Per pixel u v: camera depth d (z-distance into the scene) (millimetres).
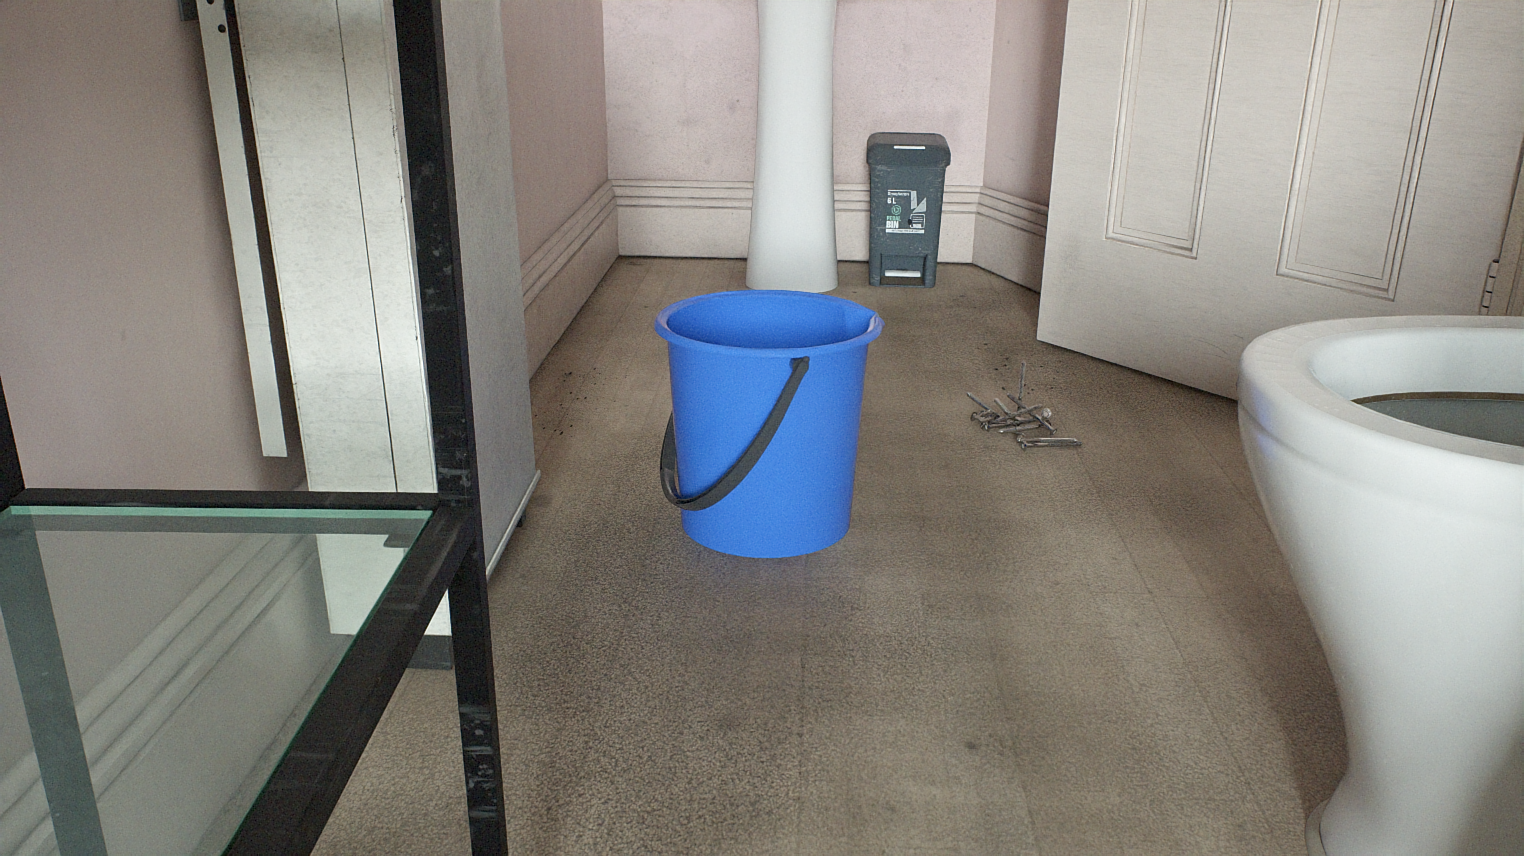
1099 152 2102
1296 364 849
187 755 953
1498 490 681
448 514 649
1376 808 907
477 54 1218
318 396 1090
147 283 918
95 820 751
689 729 1135
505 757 1092
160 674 924
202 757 977
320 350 1073
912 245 2661
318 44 970
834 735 1129
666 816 1019
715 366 1377
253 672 1063
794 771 1078
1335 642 846
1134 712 1168
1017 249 2708
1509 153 1593
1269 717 1163
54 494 668
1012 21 2664
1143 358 2119
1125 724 1150
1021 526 1553
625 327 2381
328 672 1220
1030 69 2620
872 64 2777
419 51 575
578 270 2453
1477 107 1612
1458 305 1684
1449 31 1620
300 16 962
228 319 1046
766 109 2547
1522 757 782
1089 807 1036
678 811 1025
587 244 2541
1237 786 1064
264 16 963
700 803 1035
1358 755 916
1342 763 1097
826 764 1088
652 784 1059
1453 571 715
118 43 872
